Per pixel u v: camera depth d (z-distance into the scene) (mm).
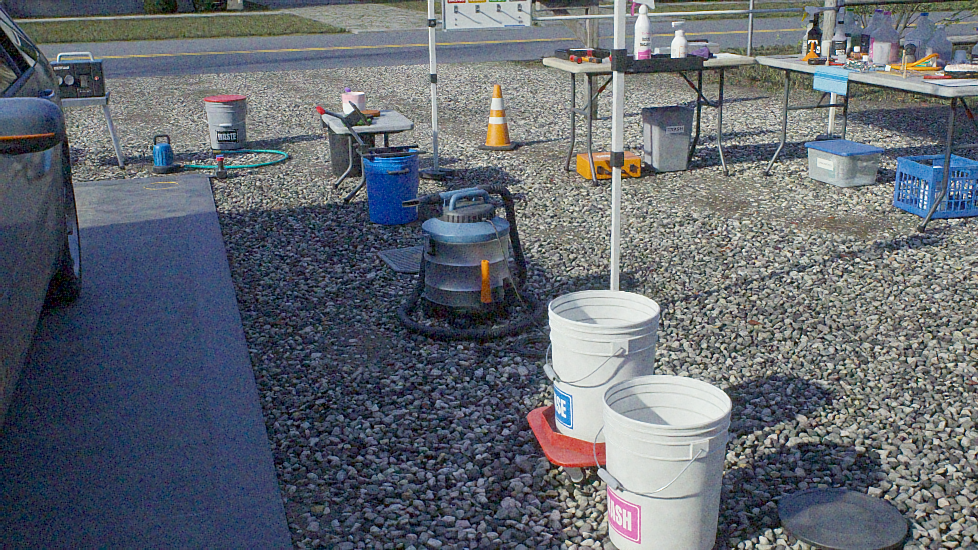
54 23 23608
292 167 7340
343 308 4385
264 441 3179
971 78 5384
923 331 4055
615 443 2497
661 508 2470
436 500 2860
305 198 6418
